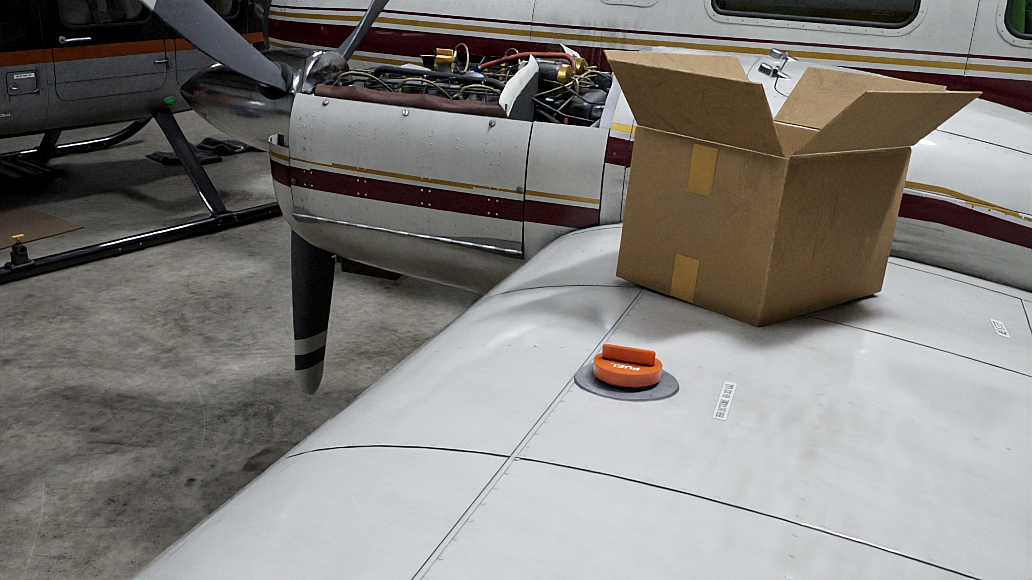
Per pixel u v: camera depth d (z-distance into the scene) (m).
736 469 1.053
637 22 3.778
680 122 1.557
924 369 1.468
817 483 1.049
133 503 3.081
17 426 3.478
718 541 0.907
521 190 2.362
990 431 1.283
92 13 5.844
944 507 1.046
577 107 2.602
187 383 3.836
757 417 1.195
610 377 1.228
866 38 3.532
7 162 6.334
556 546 0.869
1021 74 3.409
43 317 4.347
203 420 3.577
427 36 4.129
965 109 2.299
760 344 1.458
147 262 5.033
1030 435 1.300
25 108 4.989
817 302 1.648
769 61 2.545
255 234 5.517
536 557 0.850
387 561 0.839
